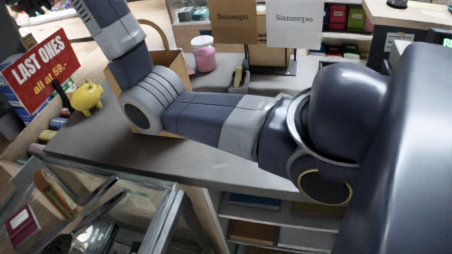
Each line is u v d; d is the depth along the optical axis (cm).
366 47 231.9
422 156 13.1
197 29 239.4
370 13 78.1
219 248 114.0
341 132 21.8
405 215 10.9
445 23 69.0
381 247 10.2
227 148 35.8
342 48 234.3
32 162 68.7
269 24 80.7
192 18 238.1
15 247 54.1
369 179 15.5
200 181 67.2
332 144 22.6
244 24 82.7
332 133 22.2
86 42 404.0
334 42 238.2
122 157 75.0
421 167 12.6
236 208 90.1
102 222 82.0
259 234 102.1
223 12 81.4
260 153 31.6
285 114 31.0
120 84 38.7
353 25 208.0
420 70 19.0
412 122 15.1
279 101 32.6
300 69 97.0
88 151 78.6
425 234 10.1
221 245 110.2
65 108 141.4
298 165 28.5
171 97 40.8
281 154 30.0
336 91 22.3
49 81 91.8
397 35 79.0
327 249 94.5
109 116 90.4
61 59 96.1
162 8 469.5
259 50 96.8
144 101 37.7
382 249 10.2
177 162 71.3
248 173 66.0
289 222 83.8
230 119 32.9
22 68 79.0
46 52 88.3
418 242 9.9
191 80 99.9
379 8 79.6
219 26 85.3
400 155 13.6
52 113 137.6
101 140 81.6
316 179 27.5
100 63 331.5
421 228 10.3
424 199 11.3
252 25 82.3
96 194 52.5
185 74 70.2
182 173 68.4
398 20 73.3
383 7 80.2
